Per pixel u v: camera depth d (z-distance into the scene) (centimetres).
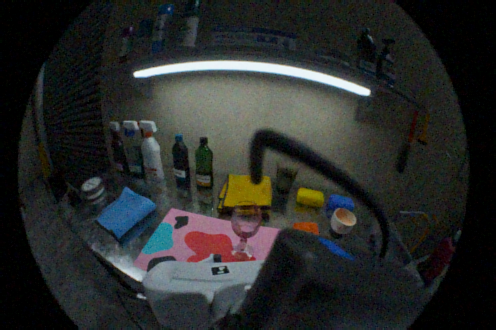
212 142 69.3
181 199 57.2
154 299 8.6
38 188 122.6
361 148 58.9
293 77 52.1
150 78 58.4
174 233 43.0
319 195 58.6
